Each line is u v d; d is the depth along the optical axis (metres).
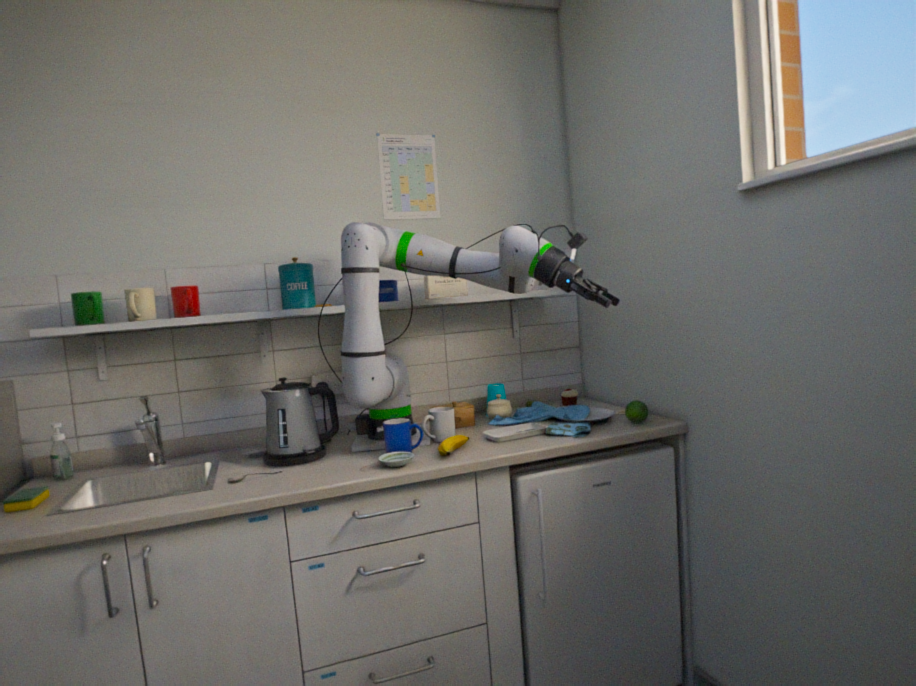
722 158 1.528
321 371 1.976
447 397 2.132
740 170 1.477
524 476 1.601
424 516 1.509
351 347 1.586
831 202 1.252
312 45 1.915
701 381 1.688
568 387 2.279
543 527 1.575
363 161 1.990
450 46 2.075
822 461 1.336
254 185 1.875
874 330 1.191
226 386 1.877
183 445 1.822
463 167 2.112
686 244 1.690
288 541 1.396
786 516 1.446
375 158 2.003
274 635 1.394
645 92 1.787
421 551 1.511
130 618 1.285
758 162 1.468
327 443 1.861
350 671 1.461
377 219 2.015
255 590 1.374
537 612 1.630
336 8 1.935
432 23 2.049
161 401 1.813
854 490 1.266
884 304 1.166
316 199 1.943
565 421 1.907
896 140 1.091
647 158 1.812
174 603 1.315
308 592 1.417
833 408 1.297
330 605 1.437
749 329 1.503
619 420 1.857
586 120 2.105
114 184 1.740
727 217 1.534
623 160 1.927
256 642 1.380
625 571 1.724
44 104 1.668
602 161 2.039
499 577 1.590
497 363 2.193
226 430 1.881
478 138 2.126
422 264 1.711
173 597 1.314
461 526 1.550
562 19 2.182
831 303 1.277
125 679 1.286
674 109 1.677
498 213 2.166
